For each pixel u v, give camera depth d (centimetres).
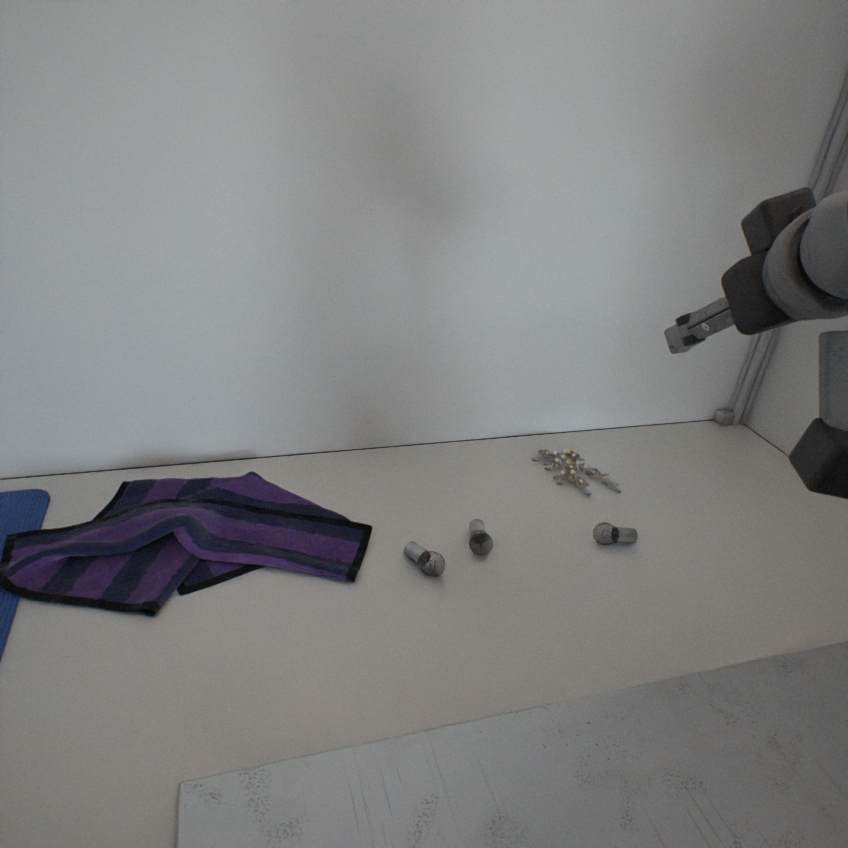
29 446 65.5
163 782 40.7
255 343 66.7
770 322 28.5
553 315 75.0
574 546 64.1
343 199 61.9
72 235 57.0
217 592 55.1
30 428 64.6
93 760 41.5
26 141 52.7
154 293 61.4
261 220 60.8
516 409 80.4
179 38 52.1
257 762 42.3
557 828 39.1
